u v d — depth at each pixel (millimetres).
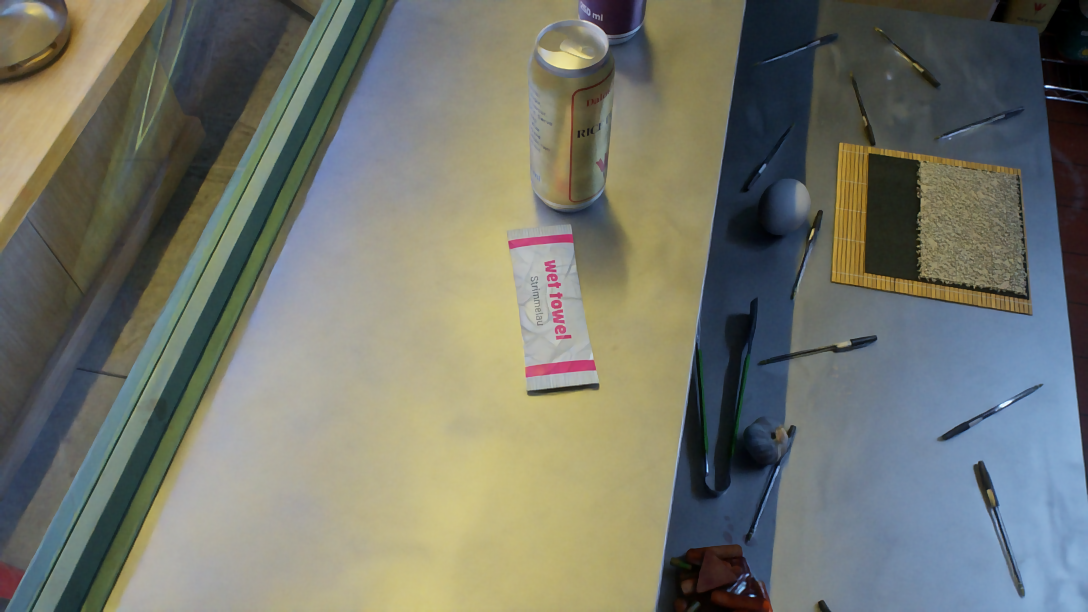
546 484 544
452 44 751
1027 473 1025
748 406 1073
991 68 1373
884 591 956
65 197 2005
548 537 527
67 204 2015
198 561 521
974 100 1337
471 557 521
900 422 1060
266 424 567
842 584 961
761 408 1072
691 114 706
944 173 1251
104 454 533
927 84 1356
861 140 1297
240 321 608
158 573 518
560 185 622
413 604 507
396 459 554
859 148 1286
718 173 673
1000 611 944
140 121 2229
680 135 694
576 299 605
